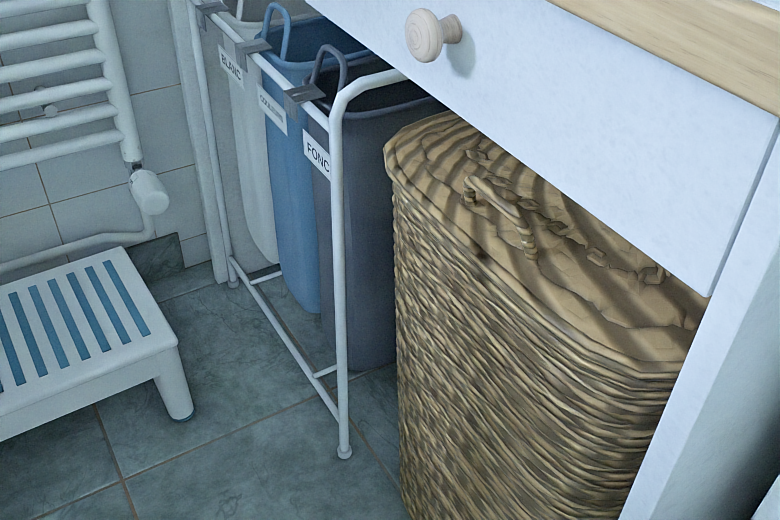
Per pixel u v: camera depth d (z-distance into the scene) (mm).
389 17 527
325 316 1022
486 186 566
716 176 328
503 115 449
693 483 458
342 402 995
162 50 1130
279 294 1344
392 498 1027
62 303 1069
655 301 523
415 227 670
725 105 312
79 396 983
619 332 505
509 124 446
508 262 561
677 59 289
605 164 386
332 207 789
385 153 685
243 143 1124
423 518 953
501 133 456
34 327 1032
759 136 303
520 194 615
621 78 357
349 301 948
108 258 1151
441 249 640
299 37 960
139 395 1158
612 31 314
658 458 425
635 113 357
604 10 313
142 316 1054
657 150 353
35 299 1074
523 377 592
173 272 1375
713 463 456
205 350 1234
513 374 607
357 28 574
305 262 1053
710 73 278
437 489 871
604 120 376
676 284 535
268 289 1354
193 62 1089
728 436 439
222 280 1361
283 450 1085
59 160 1144
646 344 497
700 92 321
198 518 998
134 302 1075
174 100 1188
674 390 395
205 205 1246
